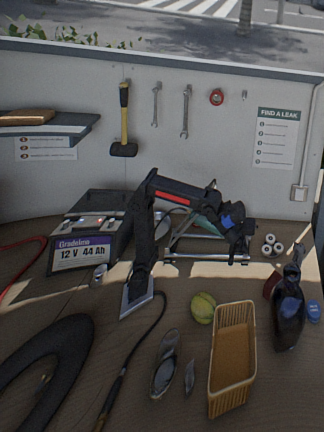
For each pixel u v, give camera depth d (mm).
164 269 1233
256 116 1357
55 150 1336
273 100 1340
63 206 1419
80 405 986
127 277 1190
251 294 1187
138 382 996
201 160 1403
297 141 1408
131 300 1117
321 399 1001
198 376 999
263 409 968
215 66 1248
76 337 1053
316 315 1133
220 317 1110
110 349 1049
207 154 1396
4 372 1035
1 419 1005
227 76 1292
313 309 1148
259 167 1432
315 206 1550
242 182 1453
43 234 1355
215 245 1352
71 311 1130
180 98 1308
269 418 960
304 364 1044
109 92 1279
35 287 1201
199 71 1278
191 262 1268
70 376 1000
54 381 1001
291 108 1357
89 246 1198
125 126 1271
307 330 1115
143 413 961
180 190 1008
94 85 1266
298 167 1450
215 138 1375
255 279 1240
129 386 993
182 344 1048
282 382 1007
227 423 948
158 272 1221
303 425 964
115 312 1115
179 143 1370
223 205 1042
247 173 1440
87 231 1179
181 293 1163
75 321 1081
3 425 997
